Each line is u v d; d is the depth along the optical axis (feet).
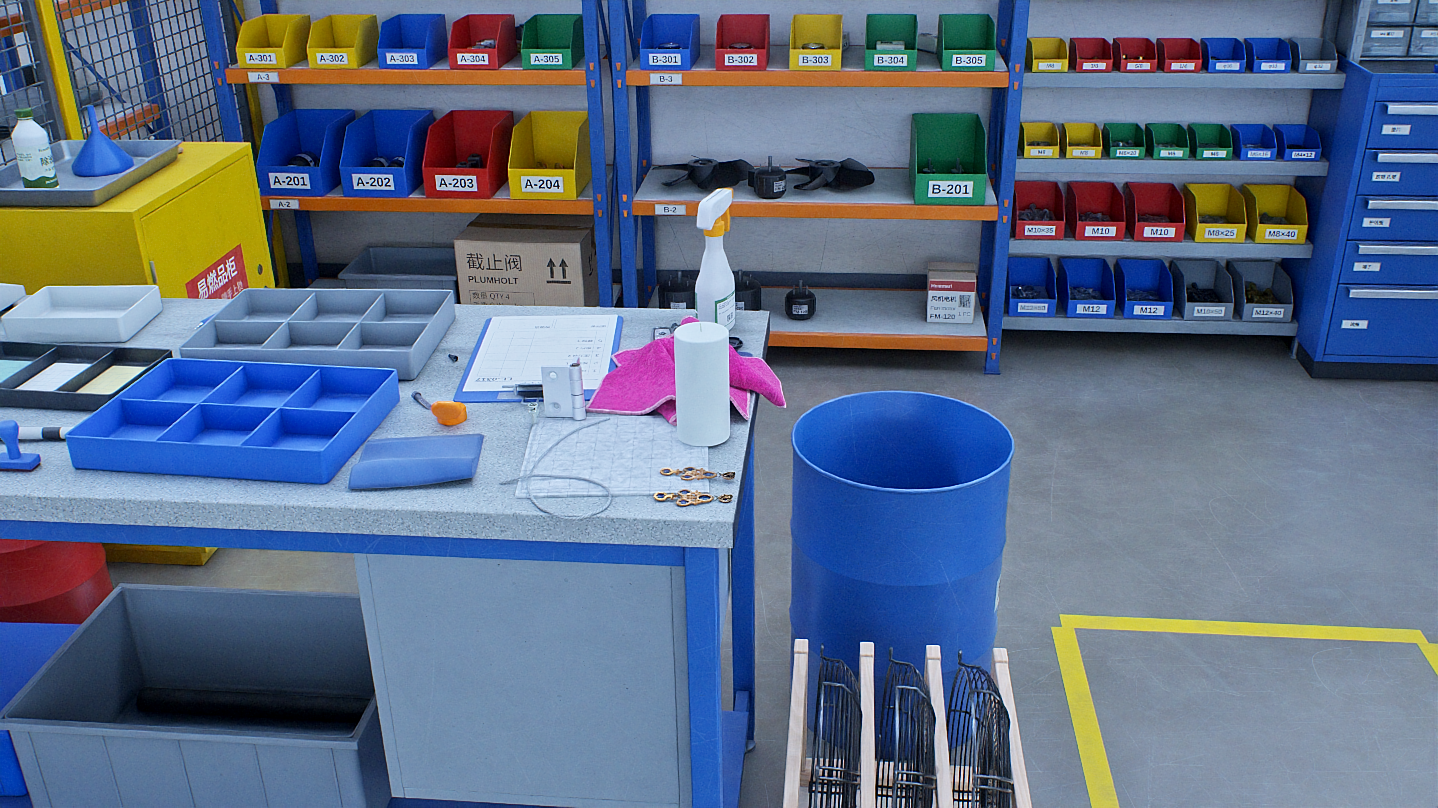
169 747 6.714
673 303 13.878
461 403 6.019
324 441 5.793
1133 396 12.998
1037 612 9.640
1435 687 8.776
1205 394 13.015
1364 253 12.509
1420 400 12.814
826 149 14.289
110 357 6.592
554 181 13.147
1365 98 12.042
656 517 5.172
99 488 5.458
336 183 13.767
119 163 9.990
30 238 9.272
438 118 14.570
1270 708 8.604
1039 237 13.549
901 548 7.529
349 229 15.257
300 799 6.782
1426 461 11.672
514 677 5.892
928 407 8.544
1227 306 13.674
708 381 5.557
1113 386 13.220
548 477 5.459
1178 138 13.386
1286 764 8.113
